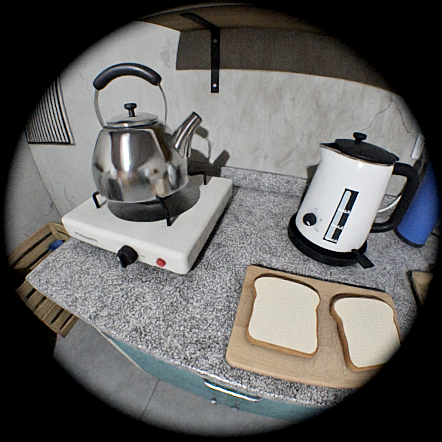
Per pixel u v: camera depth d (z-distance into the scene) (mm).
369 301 280
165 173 335
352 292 309
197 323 283
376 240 440
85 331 1021
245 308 288
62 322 952
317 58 392
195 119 333
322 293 309
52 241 1125
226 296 321
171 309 300
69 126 737
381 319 254
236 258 389
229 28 404
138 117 313
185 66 490
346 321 256
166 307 302
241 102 507
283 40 391
